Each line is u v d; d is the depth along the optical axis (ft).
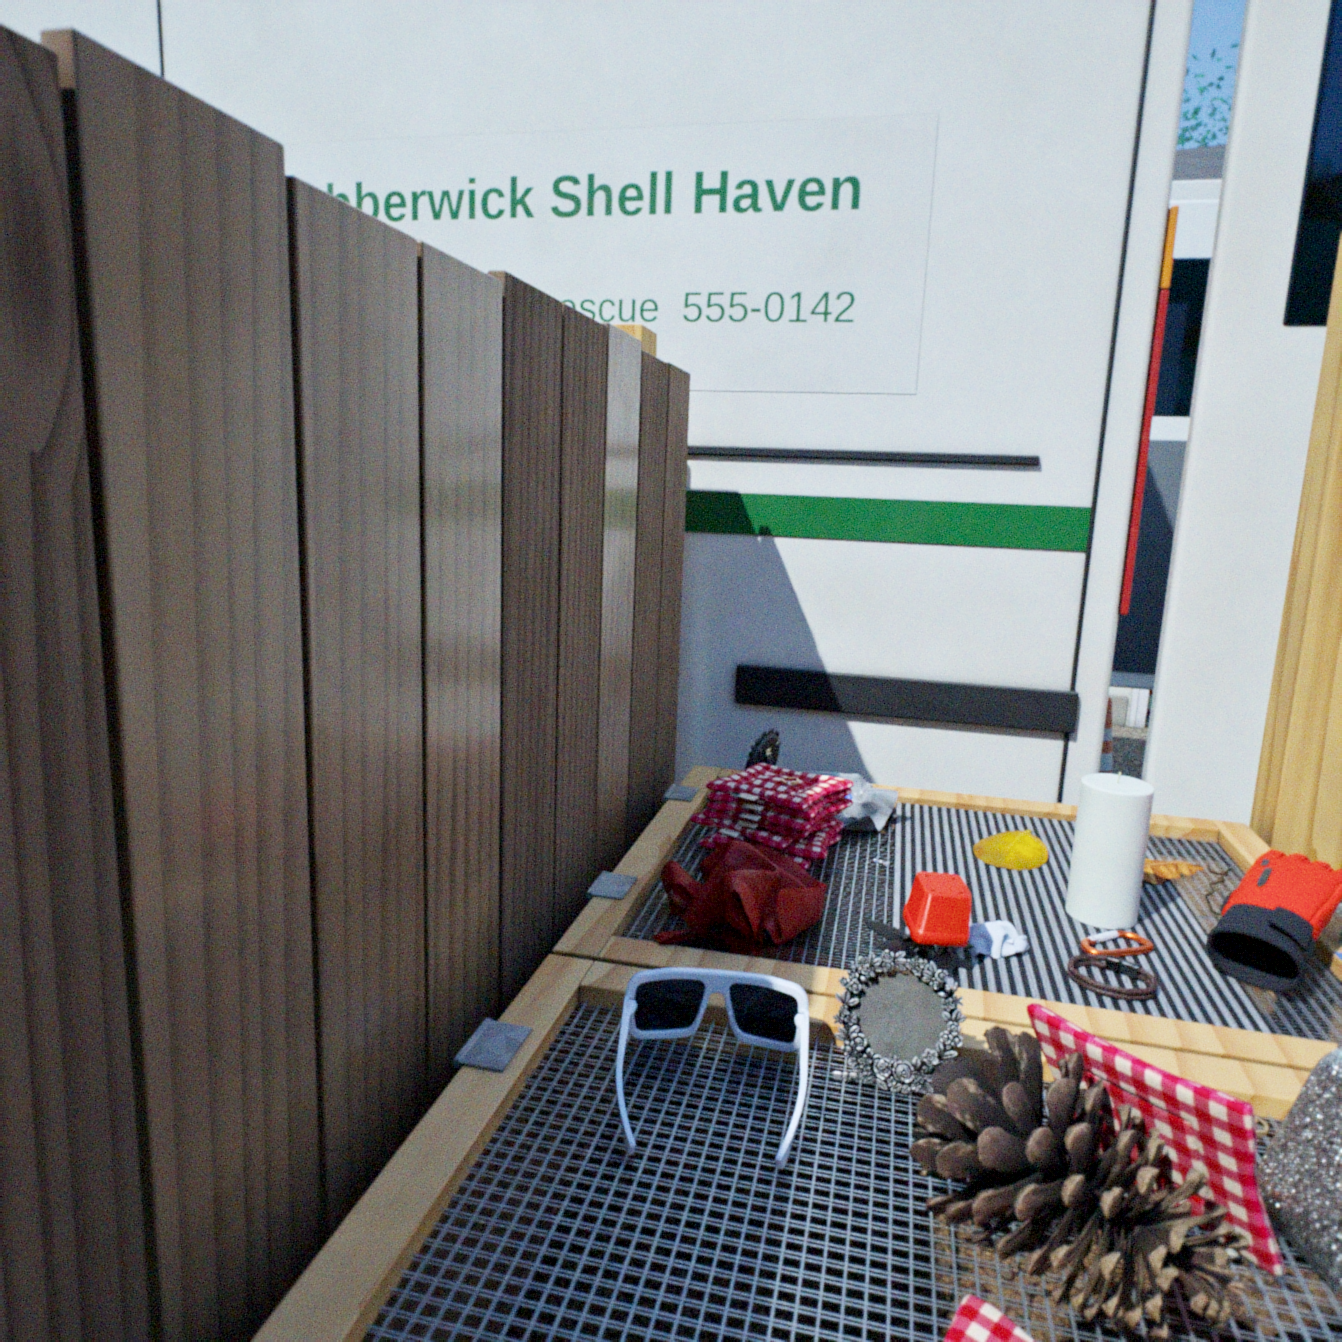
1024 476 5.100
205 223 1.522
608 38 5.211
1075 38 4.705
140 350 1.415
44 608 1.290
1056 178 4.827
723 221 5.231
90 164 1.305
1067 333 4.936
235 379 1.617
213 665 1.621
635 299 5.413
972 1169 1.863
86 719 1.373
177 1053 1.610
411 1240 1.868
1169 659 5.254
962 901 2.986
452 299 2.342
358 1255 1.813
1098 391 4.948
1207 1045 2.623
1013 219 4.904
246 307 1.630
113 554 1.396
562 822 3.470
